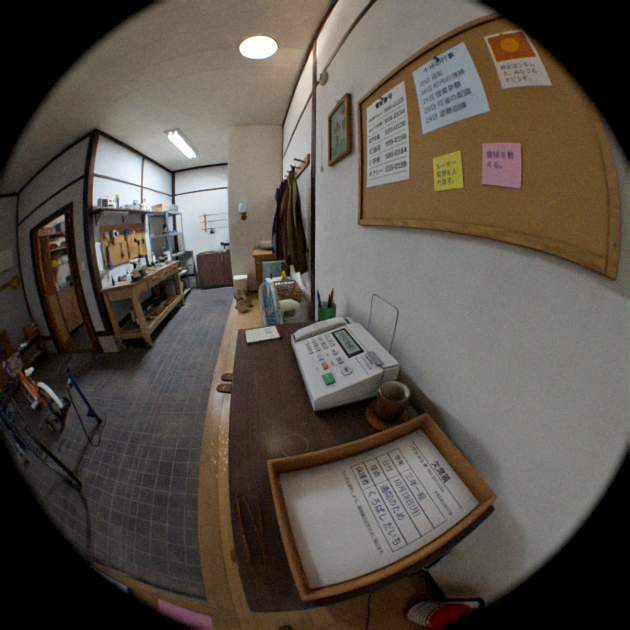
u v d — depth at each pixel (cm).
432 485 22.5
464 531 12.6
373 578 8.4
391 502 21.3
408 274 47.1
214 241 430.2
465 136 21.4
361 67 39.6
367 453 31.0
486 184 21.5
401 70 25.8
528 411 17.2
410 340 48.5
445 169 28.5
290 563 11.1
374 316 65.5
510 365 22.0
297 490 24.4
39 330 110.6
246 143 226.2
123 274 206.6
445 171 28.6
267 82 121.6
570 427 8.8
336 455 30.1
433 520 16.3
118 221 181.5
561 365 13.0
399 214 45.4
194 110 141.8
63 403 78.6
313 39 63.6
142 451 83.8
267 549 14.5
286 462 27.2
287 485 25.2
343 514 20.3
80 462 45.2
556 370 13.7
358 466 28.6
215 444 84.1
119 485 51.7
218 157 325.1
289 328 79.2
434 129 27.0
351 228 74.5
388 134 40.8
